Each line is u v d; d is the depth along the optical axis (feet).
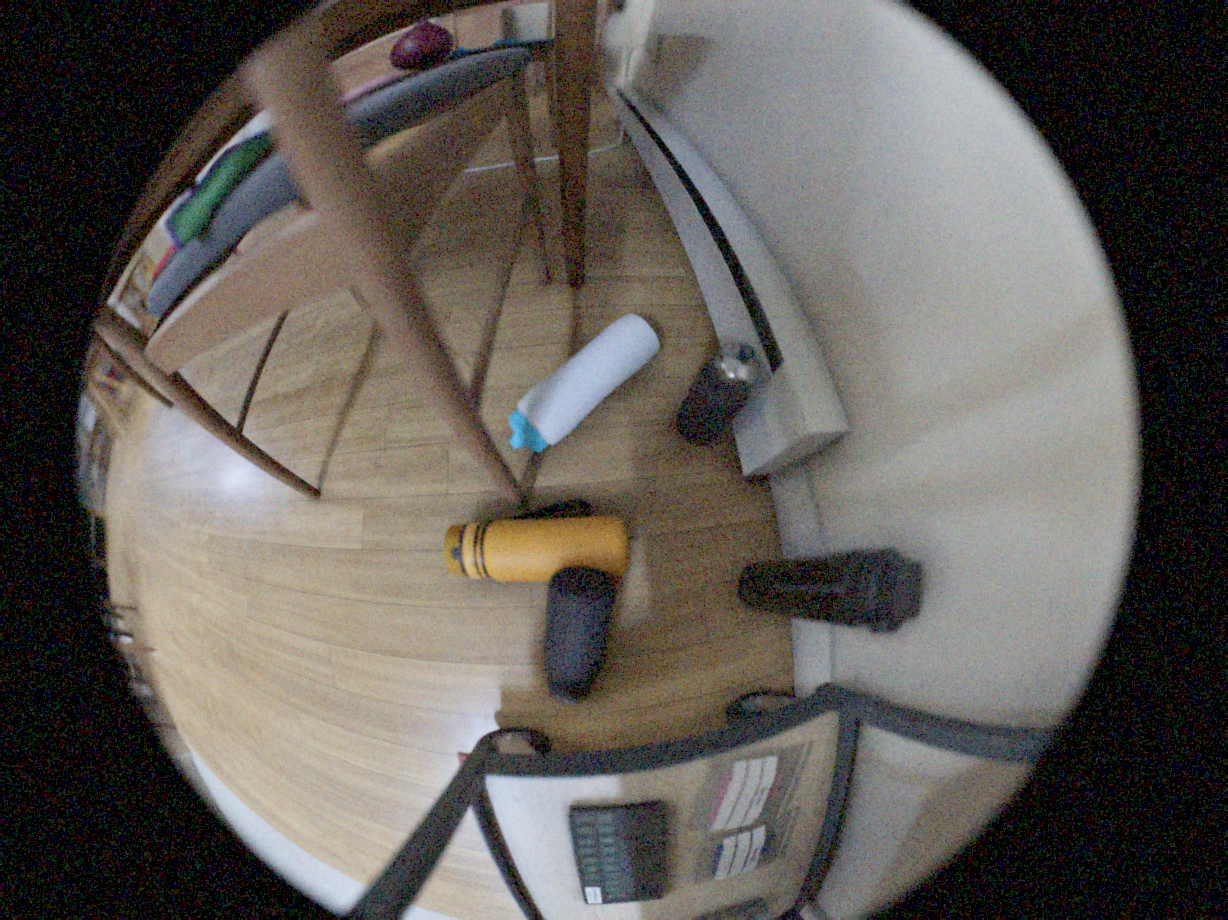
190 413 0.516
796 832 0.566
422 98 0.347
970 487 0.512
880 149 0.494
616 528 1.273
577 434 1.649
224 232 0.220
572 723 1.185
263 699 0.887
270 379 1.668
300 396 1.634
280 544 1.306
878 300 0.782
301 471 1.471
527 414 1.394
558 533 1.248
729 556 1.488
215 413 0.659
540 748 0.961
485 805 0.636
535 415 1.388
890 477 0.840
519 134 0.968
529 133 0.990
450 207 2.337
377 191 0.291
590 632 1.016
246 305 0.347
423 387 0.650
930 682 0.510
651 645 1.336
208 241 0.202
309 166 0.175
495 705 1.188
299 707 0.961
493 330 1.007
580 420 1.518
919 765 0.372
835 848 0.448
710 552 1.491
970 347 0.468
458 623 1.310
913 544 0.723
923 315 0.612
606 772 0.671
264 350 0.958
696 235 1.691
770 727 0.754
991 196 0.206
